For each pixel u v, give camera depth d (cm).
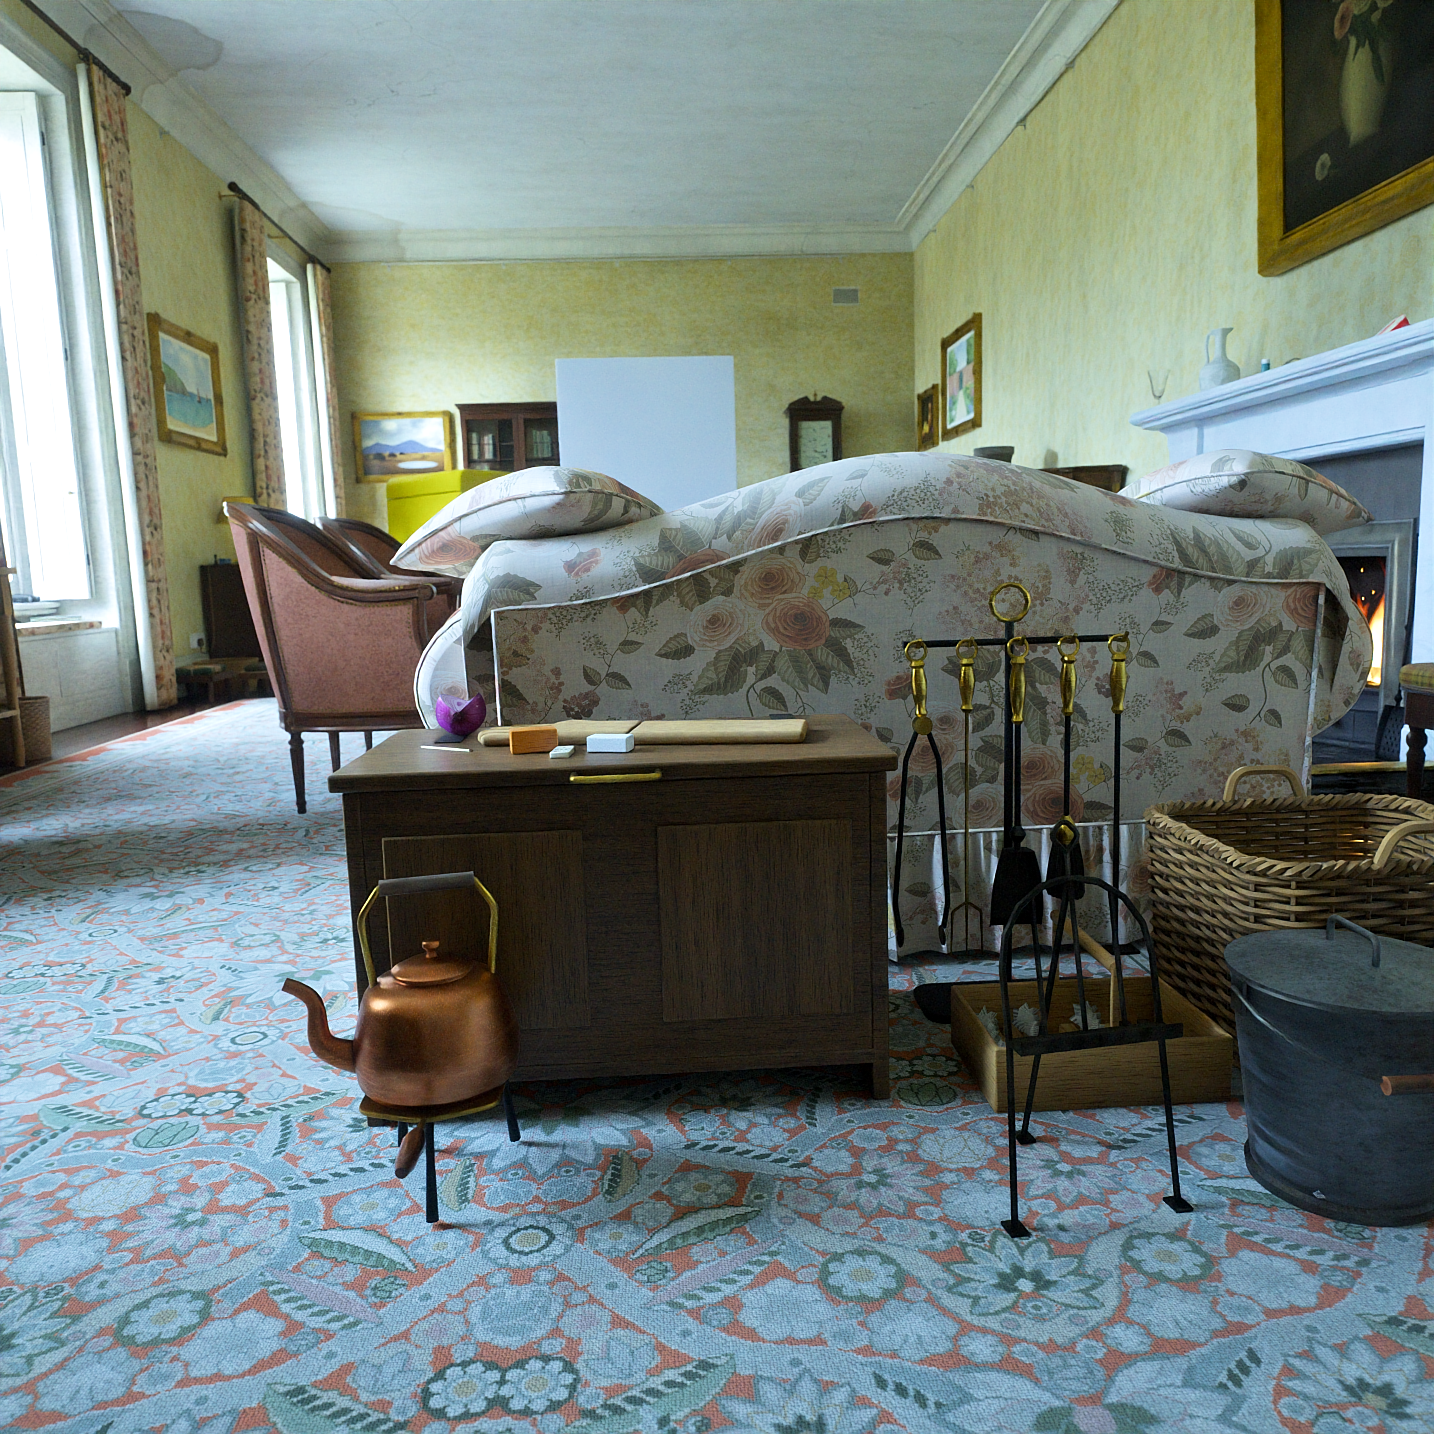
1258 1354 96.4
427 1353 99.7
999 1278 107.6
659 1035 141.1
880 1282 107.6
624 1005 140.3
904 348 1018.0
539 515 176.0
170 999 185.9
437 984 120.2
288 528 358.2
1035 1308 103.2
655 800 137.0
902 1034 163.5
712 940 139.1
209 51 627.1
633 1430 90.1
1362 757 359.8
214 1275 111.8
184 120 699.6
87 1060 163.2
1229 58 458.5
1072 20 605.7
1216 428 441.4
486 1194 124.8
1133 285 556.7
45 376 570.1
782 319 1009.0
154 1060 162.4
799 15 606.6
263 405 790.0
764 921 139.1
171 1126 142.6
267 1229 119.4
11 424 577.8
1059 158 648.7
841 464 183.5
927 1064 153.5
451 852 135.9
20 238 560.3
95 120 565.9
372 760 143.2
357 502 1011.9
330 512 954.9
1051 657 187.2
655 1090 148.4
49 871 271.4
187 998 186.2
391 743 157.1
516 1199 123.7
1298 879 138.2
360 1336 102.2
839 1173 126.9
